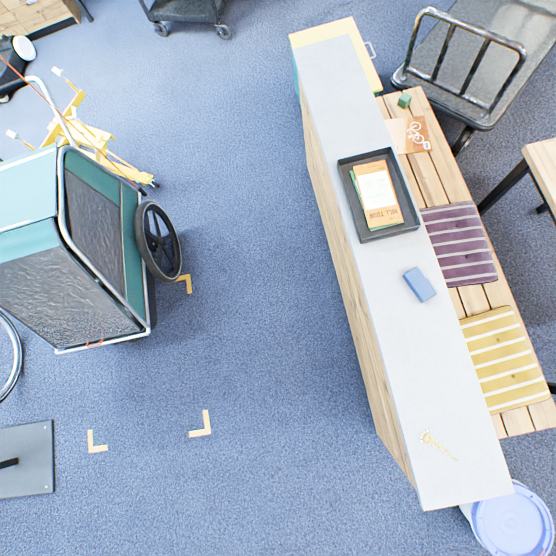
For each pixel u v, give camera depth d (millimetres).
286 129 2148
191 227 2067
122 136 2390
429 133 1473
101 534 1657
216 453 1675
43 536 1703
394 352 886
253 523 1554
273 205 2009
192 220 2080
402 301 920
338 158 1078
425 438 813
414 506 1459
